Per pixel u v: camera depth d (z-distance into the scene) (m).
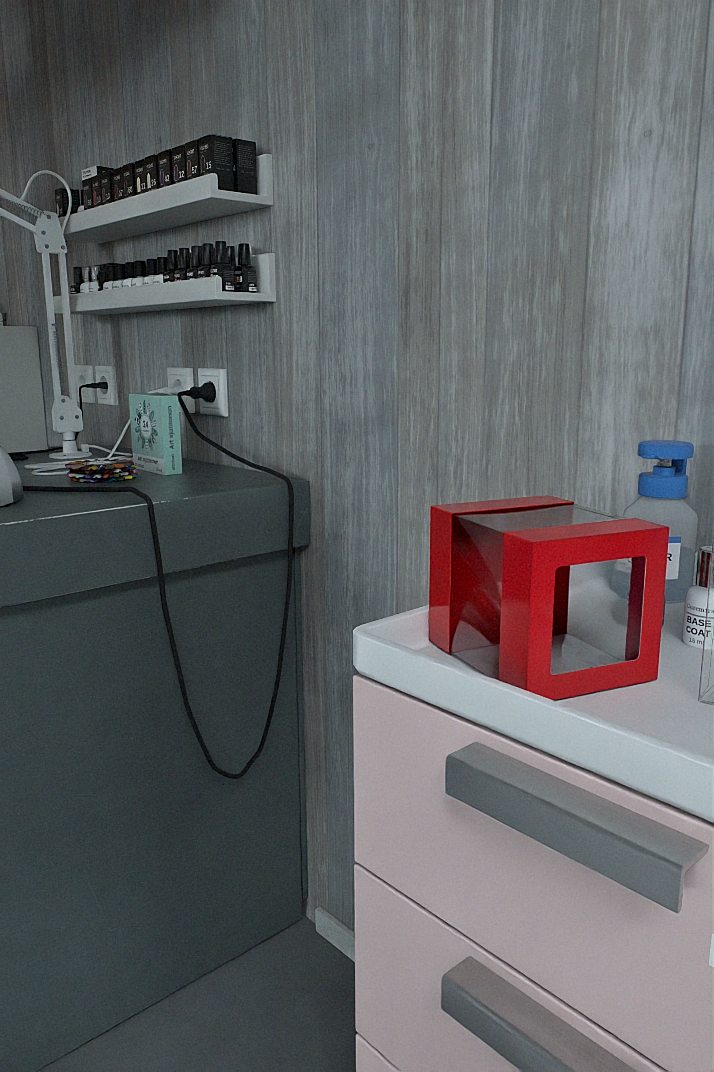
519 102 0.912
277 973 1.365
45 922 1.144
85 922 1.187
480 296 0.993
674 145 0.793
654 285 0.829
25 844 1.106
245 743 1.329
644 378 0.852
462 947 0.520
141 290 1.378
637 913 0.418
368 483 1.195
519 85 0.909
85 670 1.122
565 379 0.923
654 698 0.505
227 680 1.284
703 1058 0.402
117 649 1.149
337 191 1.149
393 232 1.083
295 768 1.411
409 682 0.516
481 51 0.939
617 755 0.410
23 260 2.002
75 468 1.283
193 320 1.476
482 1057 0.522
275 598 1.321
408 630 0.588
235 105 1.291
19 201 1.469
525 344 0.955
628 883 0.388
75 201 1.597
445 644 0.579
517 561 0.485
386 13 1.034
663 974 0.412
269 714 1.302
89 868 1.176
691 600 0.585
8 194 1.456
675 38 0.777
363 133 1.095
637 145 0.820
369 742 0.559
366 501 1.204
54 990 1.171
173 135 1.433
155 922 1.268
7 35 1.874
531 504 0.581
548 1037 0.455
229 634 1.273
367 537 1.215
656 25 0.788
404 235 1.069
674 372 0.828
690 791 0.383
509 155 0.932
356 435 1.198
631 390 0.865
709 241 0.782
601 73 0.836
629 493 0.885
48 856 1.131
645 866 0.379
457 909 0.518
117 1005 1.247
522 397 0.970
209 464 1.478
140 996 1.272
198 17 1.327
